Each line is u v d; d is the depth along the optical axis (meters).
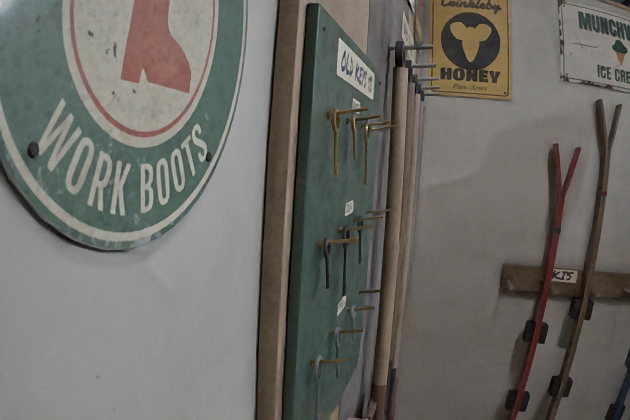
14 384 0.171
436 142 2.016
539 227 1.947
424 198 2.049
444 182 2.024
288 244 0.471
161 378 0.301
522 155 1.938
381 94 0.975
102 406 0.238
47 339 0.197
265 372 0.475
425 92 2.007
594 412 1.935
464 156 1.995
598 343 1.916
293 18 0.436
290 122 0.446
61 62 0.186
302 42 0.452
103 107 0.221
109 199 0.234
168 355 0.310
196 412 0.353
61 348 0.207
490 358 2.041
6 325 0.170
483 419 2.069
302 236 0.473
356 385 1.031
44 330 0.195
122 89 0.233
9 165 0.165
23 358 0.179
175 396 0.320
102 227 0.230
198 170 0.323
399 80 1.017
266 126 0.447
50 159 0.189
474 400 2.072
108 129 0.227
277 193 0.455
